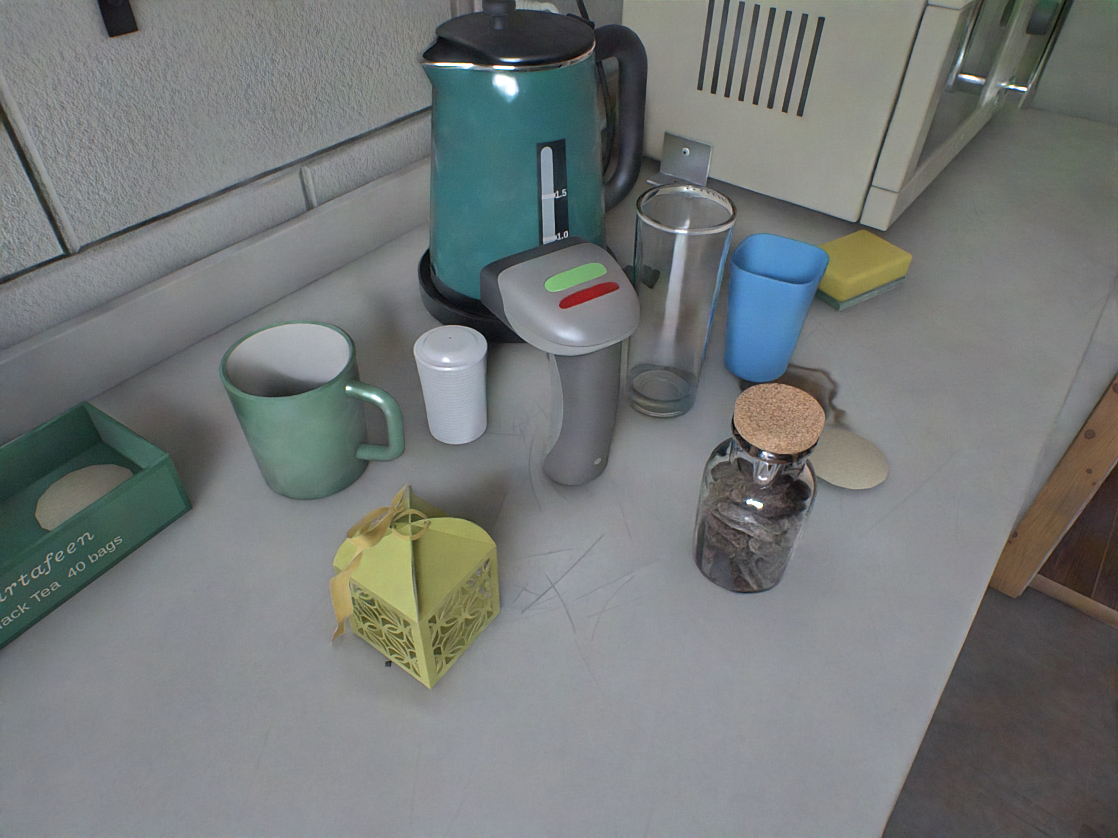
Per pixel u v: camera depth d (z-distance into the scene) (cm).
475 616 41.9
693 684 41.4
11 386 52.9
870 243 70.8
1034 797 124.4
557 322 40.9
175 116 55.7
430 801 36.8
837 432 55.3
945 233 78.9
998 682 139.3
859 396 59.5
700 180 85.5
